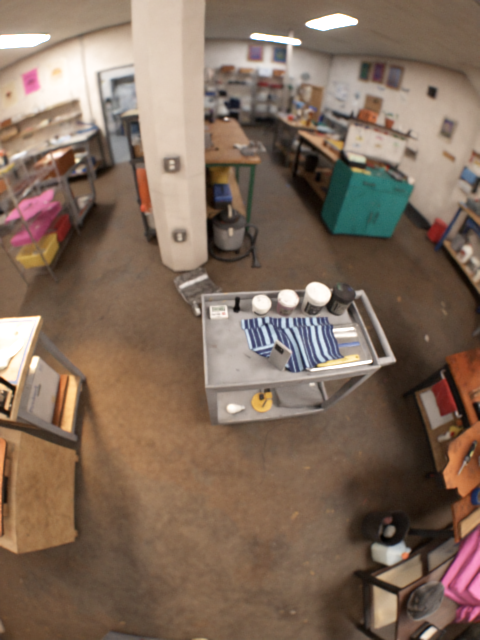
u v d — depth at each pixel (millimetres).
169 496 1282
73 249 2675
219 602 834
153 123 1333
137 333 2004
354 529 1117
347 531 1115
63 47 2123
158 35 840
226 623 721
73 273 2422
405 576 722
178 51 951
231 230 2317
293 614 750
